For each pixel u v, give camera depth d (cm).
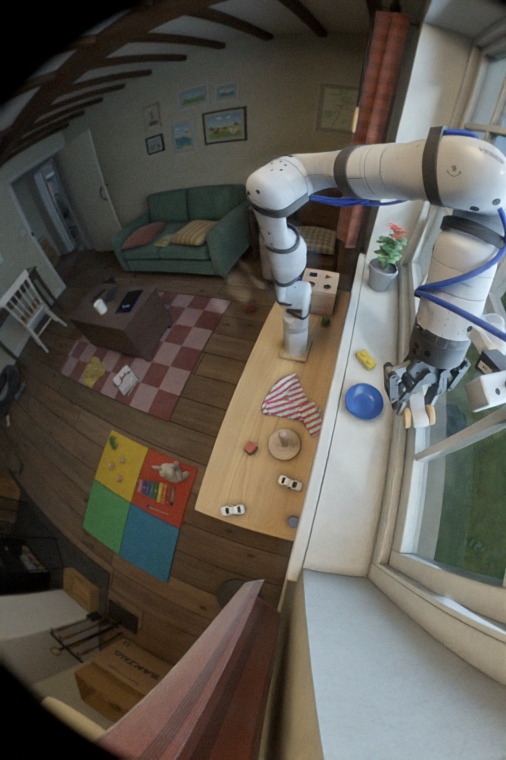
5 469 86.1
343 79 78.0
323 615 23.7
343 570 46.5
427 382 32.0
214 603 92.8
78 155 90.3
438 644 15.0
